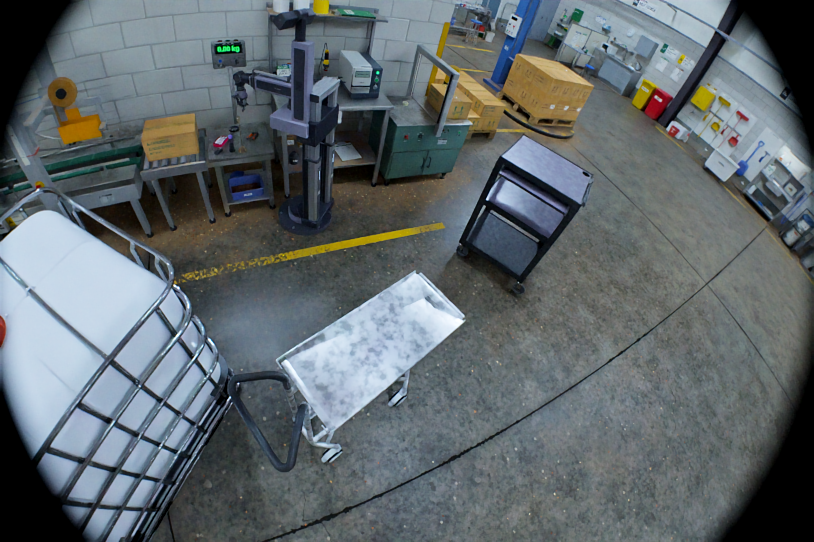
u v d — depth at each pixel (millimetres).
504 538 1637
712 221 5114
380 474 1763
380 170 3355
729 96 6754
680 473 2036
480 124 4400
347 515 1586
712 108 7281
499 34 10454
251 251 2547
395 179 3537
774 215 6397
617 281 3303
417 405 2075
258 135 2525
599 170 4966
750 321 3504
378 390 1199
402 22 2767
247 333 2123
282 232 2739
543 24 11194
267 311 2259
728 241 4811
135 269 1037
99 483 848
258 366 2003
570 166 2413
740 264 4420
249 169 3157
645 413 2343
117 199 2005
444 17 2875
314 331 2248
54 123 1959
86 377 777
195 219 2619
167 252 2355
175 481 1386
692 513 1825
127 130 2373
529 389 2306
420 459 1862
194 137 2135
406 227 3099
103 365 762
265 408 1853
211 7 2017
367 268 2696
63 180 1803
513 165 2211
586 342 2691
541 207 2632
